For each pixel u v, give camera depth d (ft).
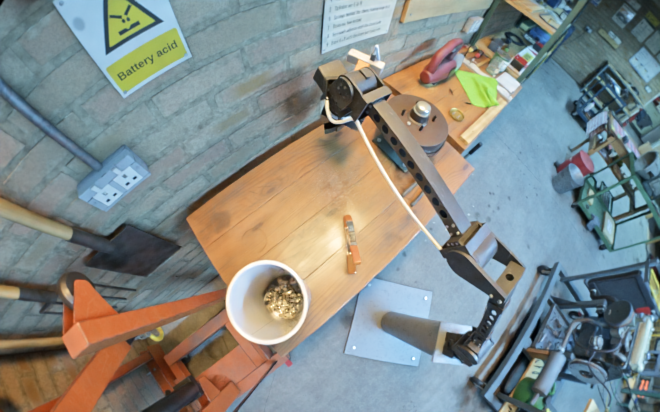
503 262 1.200
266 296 1.680
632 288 2.437
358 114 1.319
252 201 2.120
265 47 1.437
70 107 0.744
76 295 0.833
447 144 2.587
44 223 0.837
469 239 1.212
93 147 1.006
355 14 1.651
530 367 3.437
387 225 2.146
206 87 1.370
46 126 0.647
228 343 3.949
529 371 3.405
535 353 3.395
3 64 0.322
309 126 2.723
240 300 1.136
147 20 0.750
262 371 3.362
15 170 0.621
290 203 2.144
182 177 1.845
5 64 0.330
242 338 3.534
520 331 4.290
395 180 2.330
